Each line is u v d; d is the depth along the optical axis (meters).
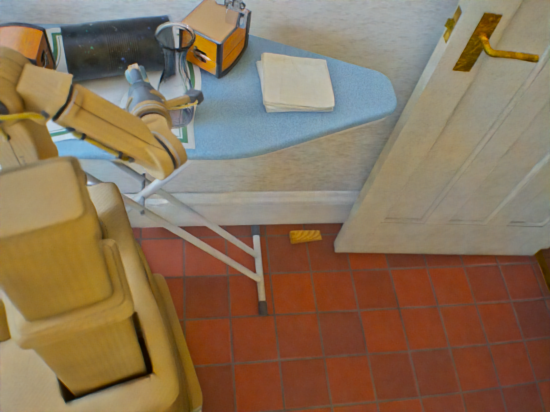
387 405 1.577
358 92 1.033
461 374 1.665
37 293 0.494
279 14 1.106
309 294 1.738
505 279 1.887
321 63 1.037
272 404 1.529
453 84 1.132
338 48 1.206
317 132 0.961
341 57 1.232
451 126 1.278
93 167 1.498
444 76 1.109
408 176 1.437
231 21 0.922
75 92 0.585
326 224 1.901
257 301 1.697
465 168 1.424
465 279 1.862
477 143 1.344
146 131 0.649
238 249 1.790
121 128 0.627
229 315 1.657
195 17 0.927
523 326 1.793
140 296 0.861
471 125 1.278
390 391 1.602
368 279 1.803
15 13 1.021
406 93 1.367
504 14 0.970
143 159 0.649
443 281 1.844
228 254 1.774
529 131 1.310
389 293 1.786
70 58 0.859
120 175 1.546
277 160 1.565
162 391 0.800
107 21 0.893
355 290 1.772
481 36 0.999
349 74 1.058
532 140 1.344
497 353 1.723
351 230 1.696
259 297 1.681
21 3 1.003
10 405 0.736
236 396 1.526
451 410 1.596
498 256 1.938
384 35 1.187
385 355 1.663
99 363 0.701
